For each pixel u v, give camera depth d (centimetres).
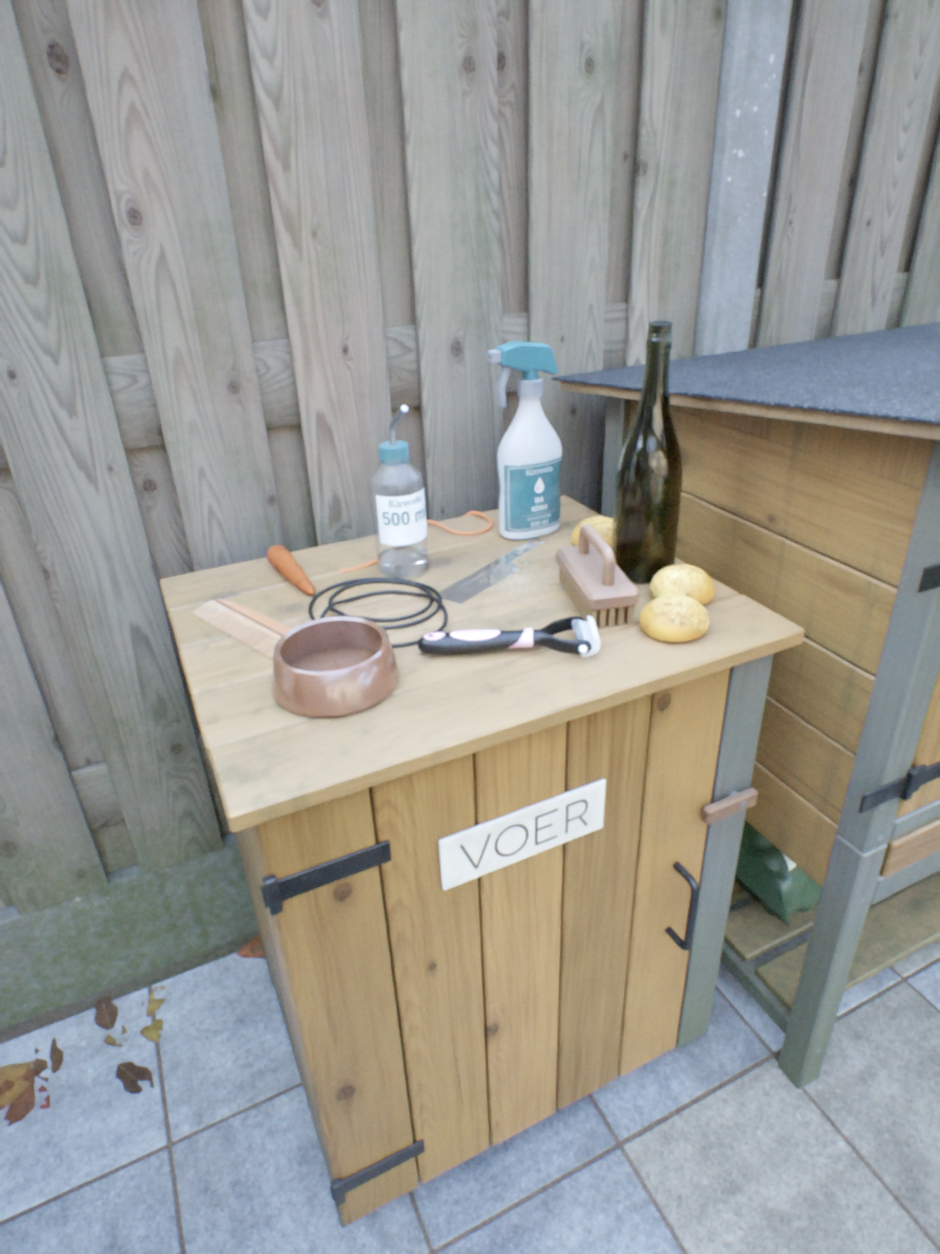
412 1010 88.6
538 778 81.5
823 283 146.3
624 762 86.5
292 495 120.3
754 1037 128.3
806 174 132.7
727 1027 129.9
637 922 101.2
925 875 107.4
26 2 84.4
